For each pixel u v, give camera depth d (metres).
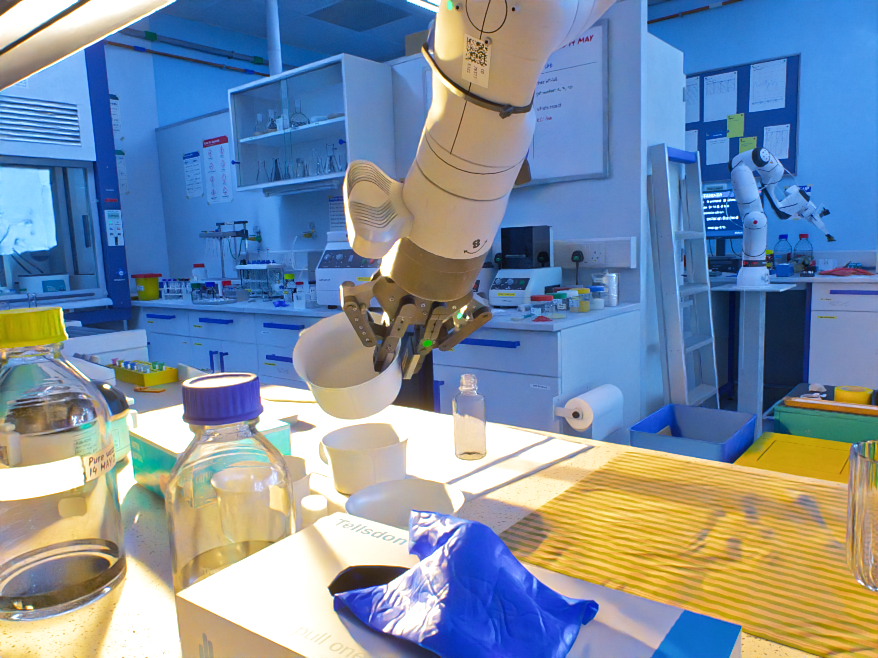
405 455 0.727
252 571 0.371
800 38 4.036
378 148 3.194
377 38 5.491
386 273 0.496
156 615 0.486
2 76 0.350
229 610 0.332
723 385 4.414
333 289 2.751
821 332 3.538
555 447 0.836
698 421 2.281
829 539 0.560
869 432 2.067
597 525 0.605
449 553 0.320
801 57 4.033
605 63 2.526
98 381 1.248
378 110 3.179
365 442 0.777
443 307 0.521
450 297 0.489
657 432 2.240
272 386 1.283
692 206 2.872
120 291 3.714
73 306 3.516
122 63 4.508
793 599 0.472
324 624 0.316
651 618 0.310
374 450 0.686
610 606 0.321
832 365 3.525
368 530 0.418
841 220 4.024
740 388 3.494
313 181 3.279
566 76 2.641
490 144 0.396
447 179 0.419
